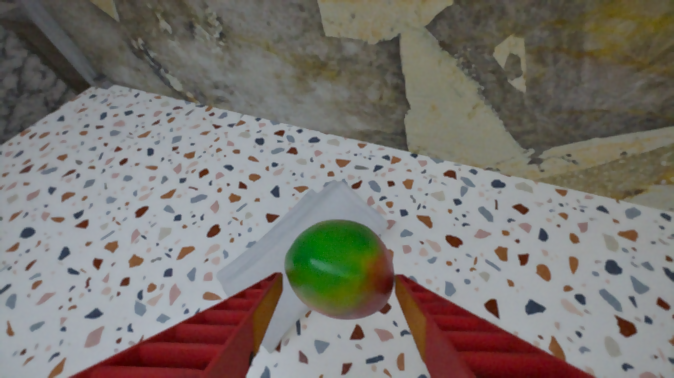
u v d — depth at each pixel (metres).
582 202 0.431
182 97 0.650
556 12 0.278
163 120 0.614
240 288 0.343
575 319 0.331
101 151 0.559
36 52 0.894
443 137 0.459
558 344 0.316
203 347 0.080
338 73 0.434
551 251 0.385
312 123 0.553
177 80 0.604
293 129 0.573
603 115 0.340
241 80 0.529
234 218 0.443
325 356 0.319
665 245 0.382
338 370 0.310
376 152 0.520
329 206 0.368
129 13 0.496
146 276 0.390
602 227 0.403
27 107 1.366
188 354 0.080
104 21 0.538
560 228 0.406
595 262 0.372
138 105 0.655
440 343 0.086
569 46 0.297
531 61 0.321
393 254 0.393
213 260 0.400
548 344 0.316
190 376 0.068
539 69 0.325
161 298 0.370
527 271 0.369
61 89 1.478
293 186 0.479
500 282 0.362
